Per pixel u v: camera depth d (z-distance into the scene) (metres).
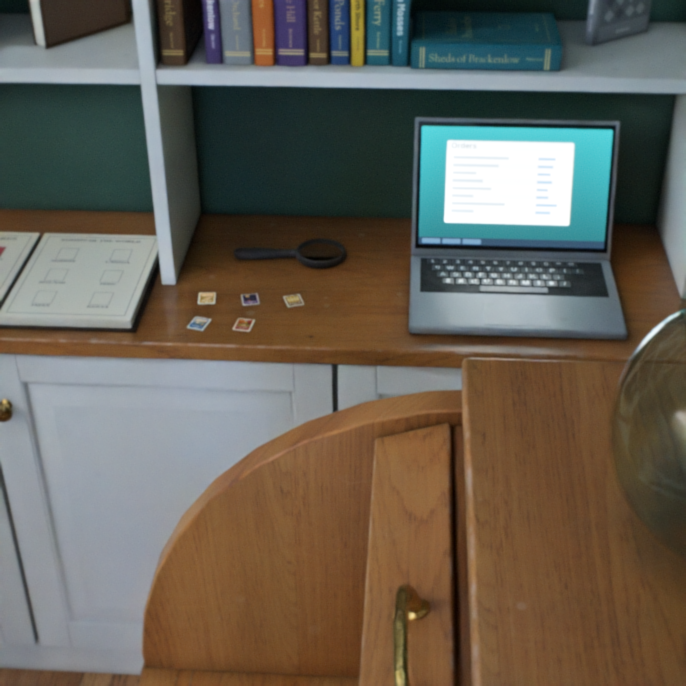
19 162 2.094
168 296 1.883
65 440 1.916
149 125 1.761
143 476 1.947
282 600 1.227
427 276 1.896
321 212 2.109
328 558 1.189
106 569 2.072
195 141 2.049
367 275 1.933
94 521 2.010
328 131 2.022
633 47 1.780
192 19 1.759
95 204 2.130
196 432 1.888
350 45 1.718
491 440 0.992
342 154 2.044
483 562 0.871
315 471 1.128
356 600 1.219
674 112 1.950
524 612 0.829
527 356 1.738
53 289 1.866
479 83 1.695
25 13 1.941
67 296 1.848
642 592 0.844
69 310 1.813
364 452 1.111
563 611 0.830
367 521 1.158
